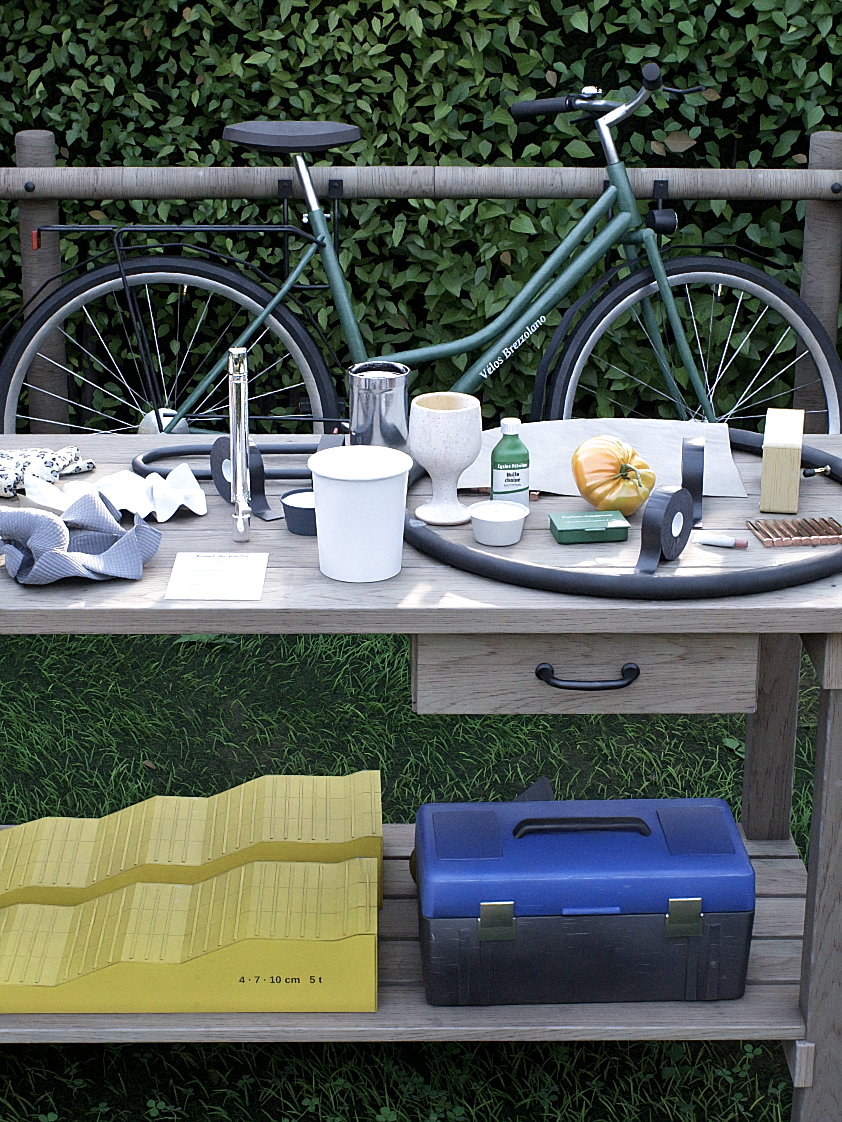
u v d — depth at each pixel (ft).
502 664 8.617
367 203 17.529
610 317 15.022
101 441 10.270
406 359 15.122
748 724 10.663
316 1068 10.210
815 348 15.606
